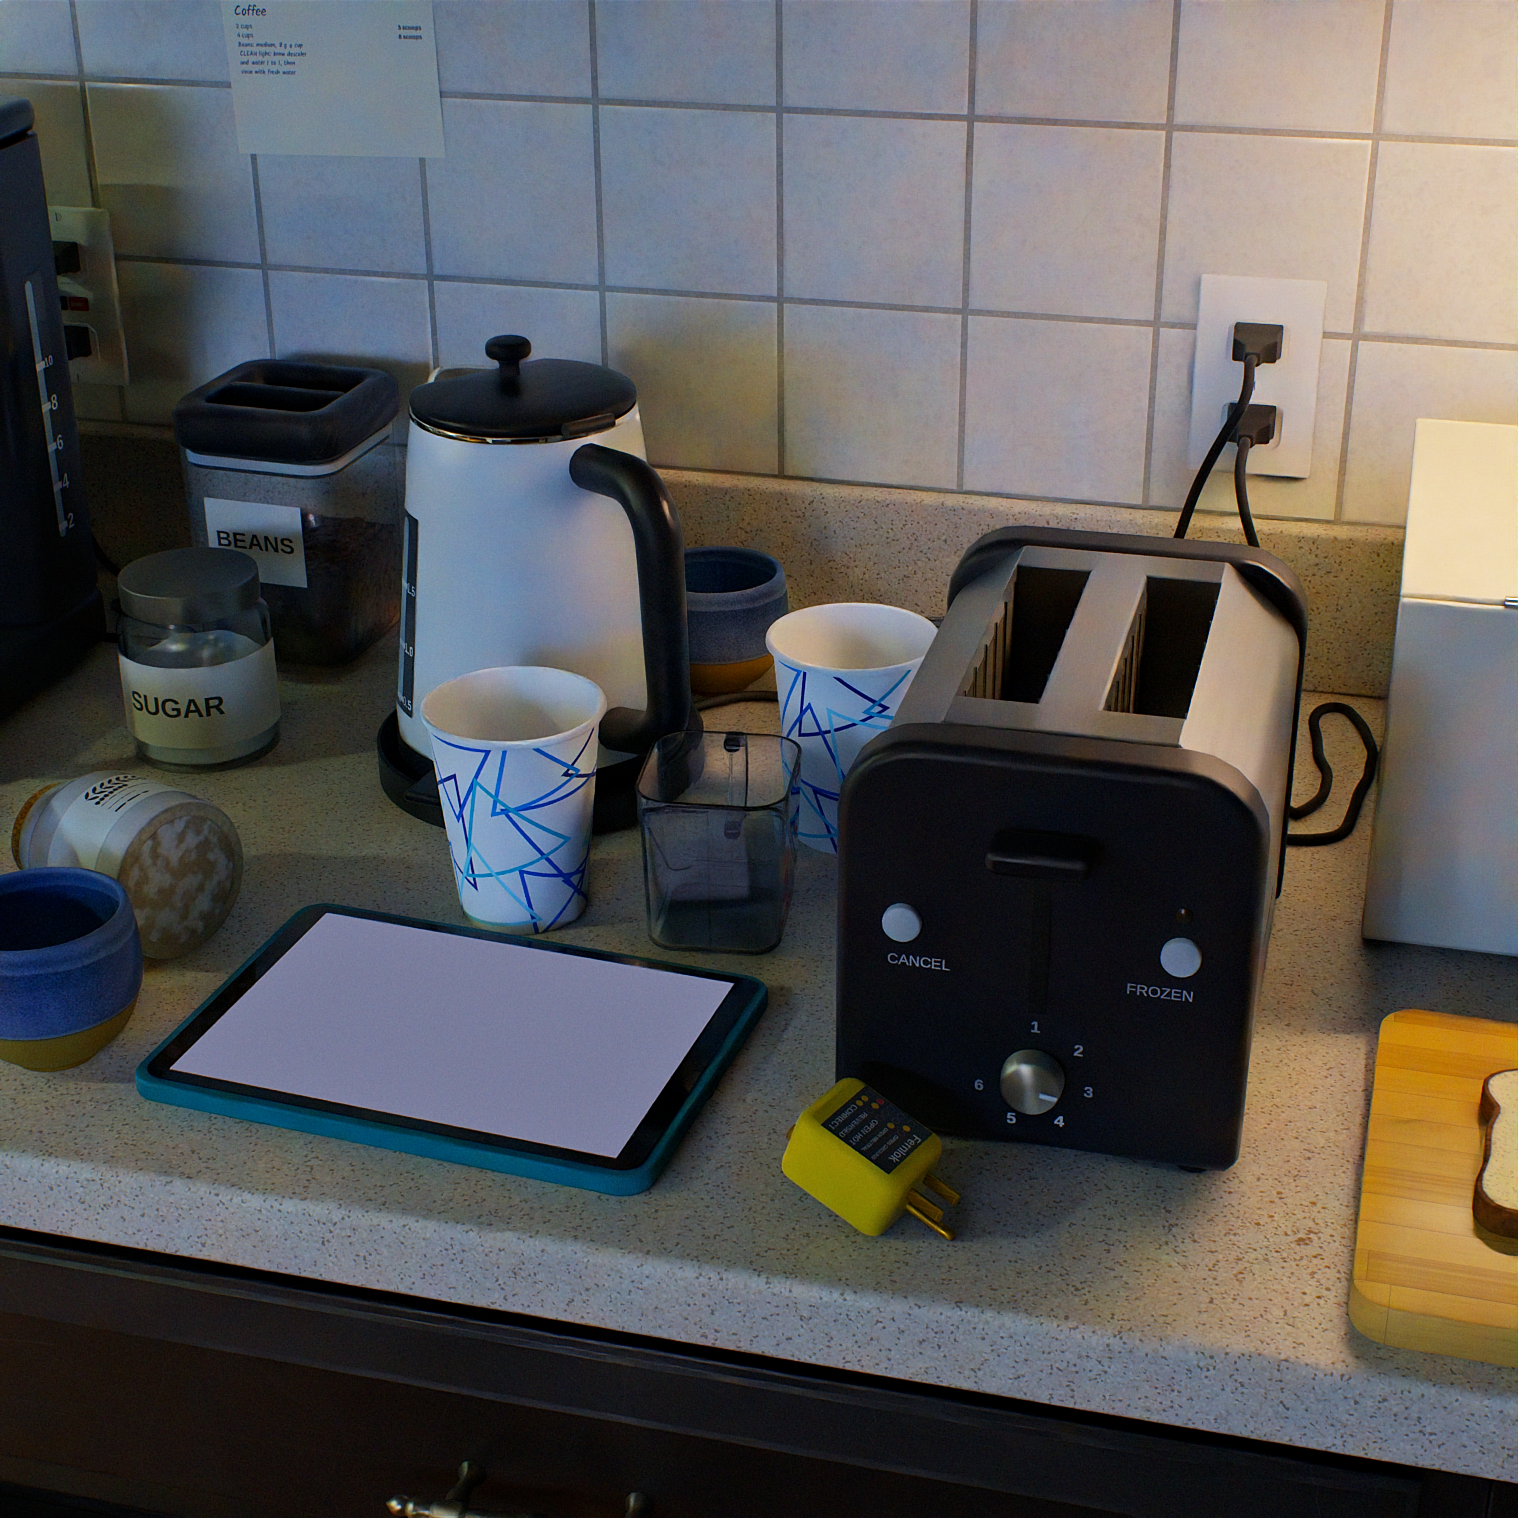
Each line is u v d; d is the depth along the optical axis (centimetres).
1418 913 116.1
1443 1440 90.6
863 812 97.3
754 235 143.6
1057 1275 95.9
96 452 159.8
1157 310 139.4
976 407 144.6
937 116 137.9
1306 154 133.4
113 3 147.9
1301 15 130.4
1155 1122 100.0
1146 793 93.7
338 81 146.2
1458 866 114.5
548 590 125.1
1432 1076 105.0
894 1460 99.9
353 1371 105.7
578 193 145.3
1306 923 120.5
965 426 145.4
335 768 136.9
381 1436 106.8
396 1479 107.7
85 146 152.5
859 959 100.4
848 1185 97.1
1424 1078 104.9
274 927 121.0
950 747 95.5
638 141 143.0
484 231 148.0
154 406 159.2
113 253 154.9
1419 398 137.5
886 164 139.8
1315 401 138.7
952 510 145.8
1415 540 115.9
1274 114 133.0
